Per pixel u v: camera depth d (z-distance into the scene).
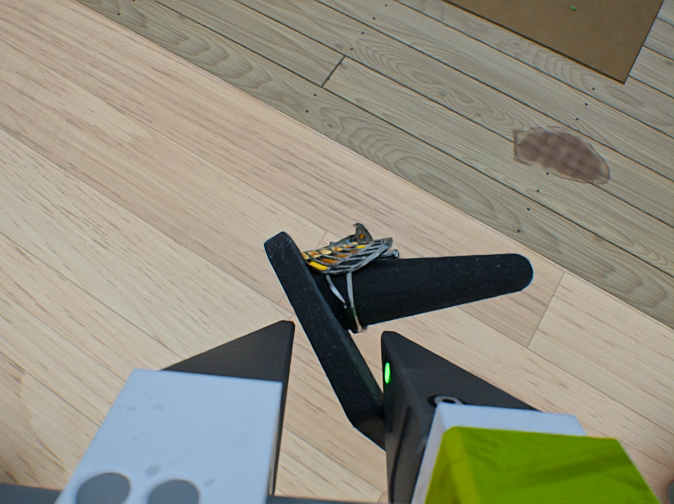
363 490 0.205
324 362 0.125
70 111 0.261
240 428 0.068
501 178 1.250
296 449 0.209
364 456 0.209
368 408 0.117
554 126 1.298
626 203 1.231
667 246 1.194
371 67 1.354
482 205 1.226
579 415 0.214
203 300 0.230
